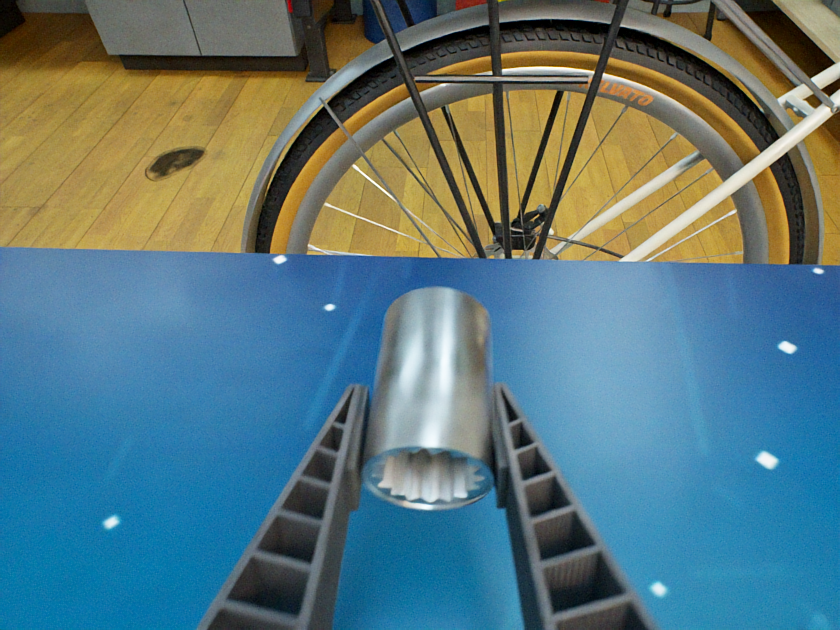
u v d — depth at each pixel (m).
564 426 0.230
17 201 1.589
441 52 0.554
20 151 1.773
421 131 1.819
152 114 1.928
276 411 0.238
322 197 0.676
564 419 0.232
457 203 0.596
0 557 0.199
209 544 0.200
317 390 0.245
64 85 2.088
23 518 0.208
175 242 1.453
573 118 1.855
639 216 1.489
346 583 0.190
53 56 2.268
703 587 0.187
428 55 0.557
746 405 0.235
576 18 0.522
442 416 0.119
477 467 0.122
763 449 0.221
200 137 1.817
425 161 1.696
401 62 0.515
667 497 0.209
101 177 1.666
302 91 2.029
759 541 0.197
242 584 0.091
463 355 0.132
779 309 0.272
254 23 1.958
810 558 0.193
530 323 0.269
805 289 0.281
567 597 0.097
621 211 0.728
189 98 2.005
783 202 0.633
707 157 0.624
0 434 0.233
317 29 1.959
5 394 0.247
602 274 0.292
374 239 1.446
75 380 0.251
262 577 0.096
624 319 0.270
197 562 0.196
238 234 1.471
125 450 0.227
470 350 0.135
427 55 0.557
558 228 1.462
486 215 0.767
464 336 0.136
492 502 0.208
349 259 0.304
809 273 0.289
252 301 0.283
